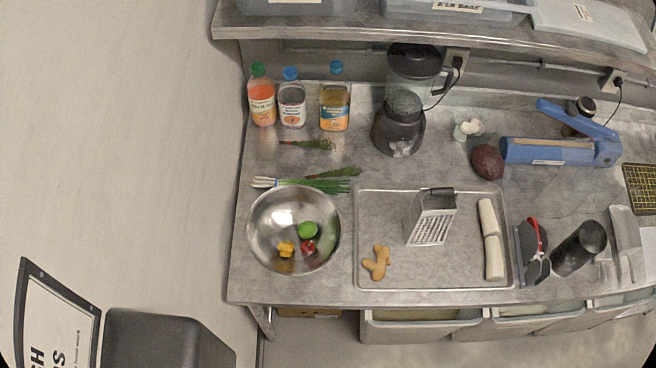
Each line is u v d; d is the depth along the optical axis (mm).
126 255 613
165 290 779
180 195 870
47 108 399
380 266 1226
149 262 704
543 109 1212
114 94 560
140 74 644
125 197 611
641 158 1449
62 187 438
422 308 1224
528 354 1959
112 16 527
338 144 1456
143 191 679
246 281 1234
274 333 1889
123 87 587
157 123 731
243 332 1586
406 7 968
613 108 1476
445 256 1269
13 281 331
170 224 812
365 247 1282
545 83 1452
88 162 498
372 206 1346
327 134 1474
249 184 1358
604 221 1323
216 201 1175
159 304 744
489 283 1228
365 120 1503
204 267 1057
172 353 514
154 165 725
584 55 965
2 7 273
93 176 512
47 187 406
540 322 1518
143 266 678
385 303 1207
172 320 536
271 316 1865
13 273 333
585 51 953
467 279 1235
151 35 673
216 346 623
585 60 979
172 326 531
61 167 435
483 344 1995
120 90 578
